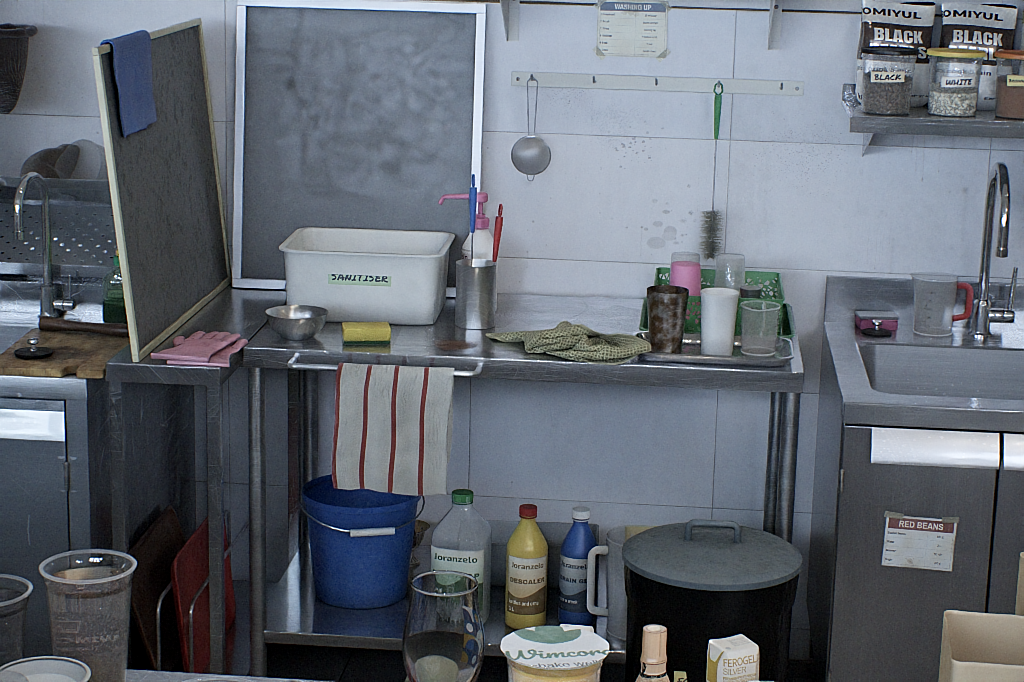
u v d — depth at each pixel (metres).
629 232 4.369
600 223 4.370
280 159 4.354
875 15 4.131
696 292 4.084
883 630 3.786
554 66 4.301
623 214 4.361
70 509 3.773
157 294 3.884
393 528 4.080
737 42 4.254
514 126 4.339
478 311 4.044
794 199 4.320
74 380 3.713
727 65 4.268
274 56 4.330
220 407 3.727
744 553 3.628
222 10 4.339
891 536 3.741
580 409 4.471
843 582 3.772
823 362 4.296
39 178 4.138
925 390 4.173
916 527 3.733
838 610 3.785
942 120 3.962
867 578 3.766
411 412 3.805
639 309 4.276
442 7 4.273
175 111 4.091
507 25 4.263
